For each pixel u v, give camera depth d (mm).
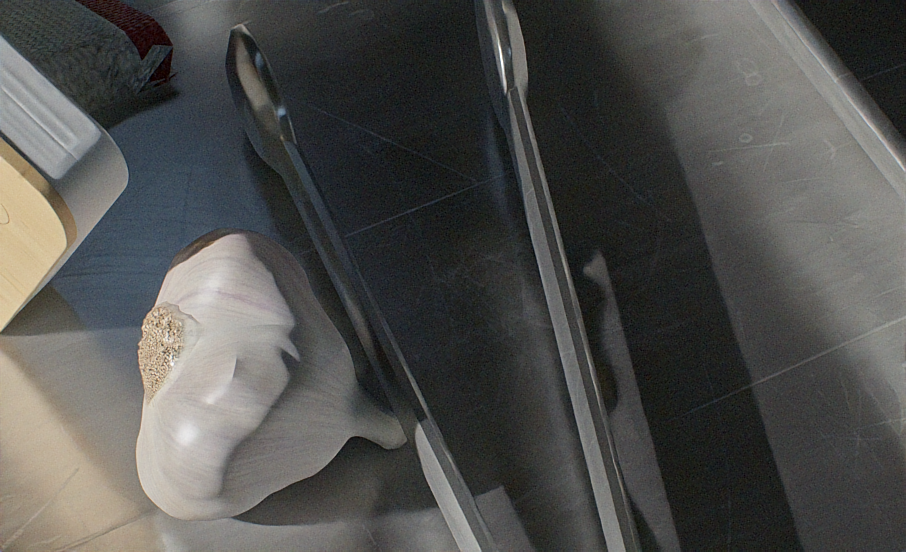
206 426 429
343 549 462
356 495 471
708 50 560
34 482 477
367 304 474
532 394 488
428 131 544
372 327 470
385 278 512
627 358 494
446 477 443
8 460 481
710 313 501
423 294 509
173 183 535
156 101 555
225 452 429
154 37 550
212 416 430
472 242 519
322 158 539
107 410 489
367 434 469
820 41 498
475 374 492
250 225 525
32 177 427
